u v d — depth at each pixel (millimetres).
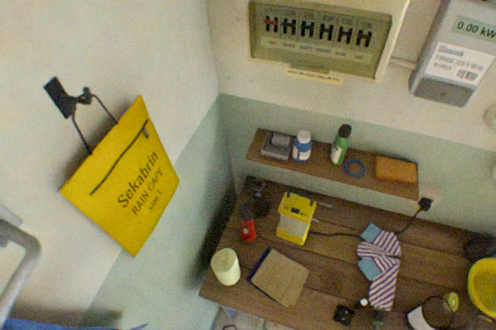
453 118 629
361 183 737
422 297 813
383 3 439
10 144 269
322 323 781
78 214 393
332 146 758
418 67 525
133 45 422
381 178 736
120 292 542
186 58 587
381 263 858
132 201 424
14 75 254
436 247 912
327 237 946
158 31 472
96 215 369
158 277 701
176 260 791
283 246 928
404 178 713
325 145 822
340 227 968
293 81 698
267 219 990
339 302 816
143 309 654
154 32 463
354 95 674
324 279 860
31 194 308
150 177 455
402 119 683
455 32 435
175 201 700
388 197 951
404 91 621
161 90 529
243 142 960
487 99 561
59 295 379
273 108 791
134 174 413
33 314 332
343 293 832
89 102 300
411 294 821
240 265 891
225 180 1068
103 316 498
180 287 868
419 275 856
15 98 262
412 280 847
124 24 390
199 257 984
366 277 860
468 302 792
